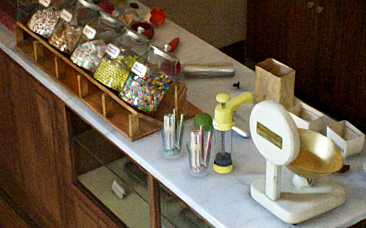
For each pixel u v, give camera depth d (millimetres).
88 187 3546
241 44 5132
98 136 3591
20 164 4006
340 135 2995
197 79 3369
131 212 3408
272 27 4896
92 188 3540
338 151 2663
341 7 4394
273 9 4837
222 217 2677
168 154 2958
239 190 2788
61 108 3411
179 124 3110
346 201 2732
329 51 4574
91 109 3202
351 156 2925
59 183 3673
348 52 4459
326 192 2689
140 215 3392
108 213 3410
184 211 3392
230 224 2649
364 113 4520
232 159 2888
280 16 4807
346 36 4433
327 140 2713
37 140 3704
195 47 3583
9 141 3992
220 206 2722
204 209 2711
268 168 2619
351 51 4439
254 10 4979
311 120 3060
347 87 4551
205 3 4861
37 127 3655
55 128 3514
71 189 3603
